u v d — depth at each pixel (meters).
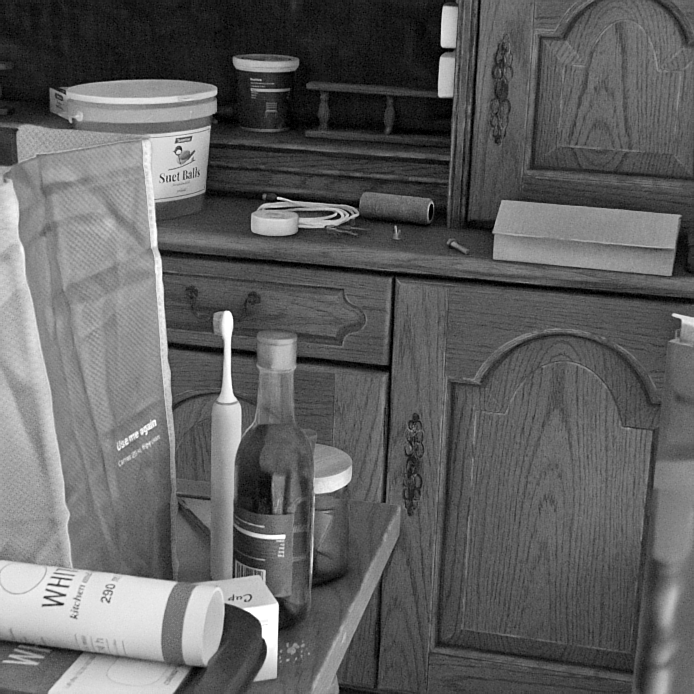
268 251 2.091
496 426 2.104
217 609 0.922
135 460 1.157
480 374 2.088
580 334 2.038
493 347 2.070
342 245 2.077
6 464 1.001
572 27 2.099
